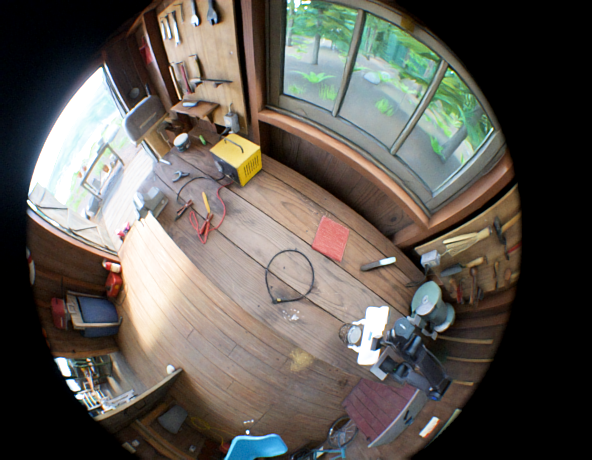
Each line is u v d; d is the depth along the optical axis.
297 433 0.862
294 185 0.737
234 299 0.584
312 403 1.046
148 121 0.703
